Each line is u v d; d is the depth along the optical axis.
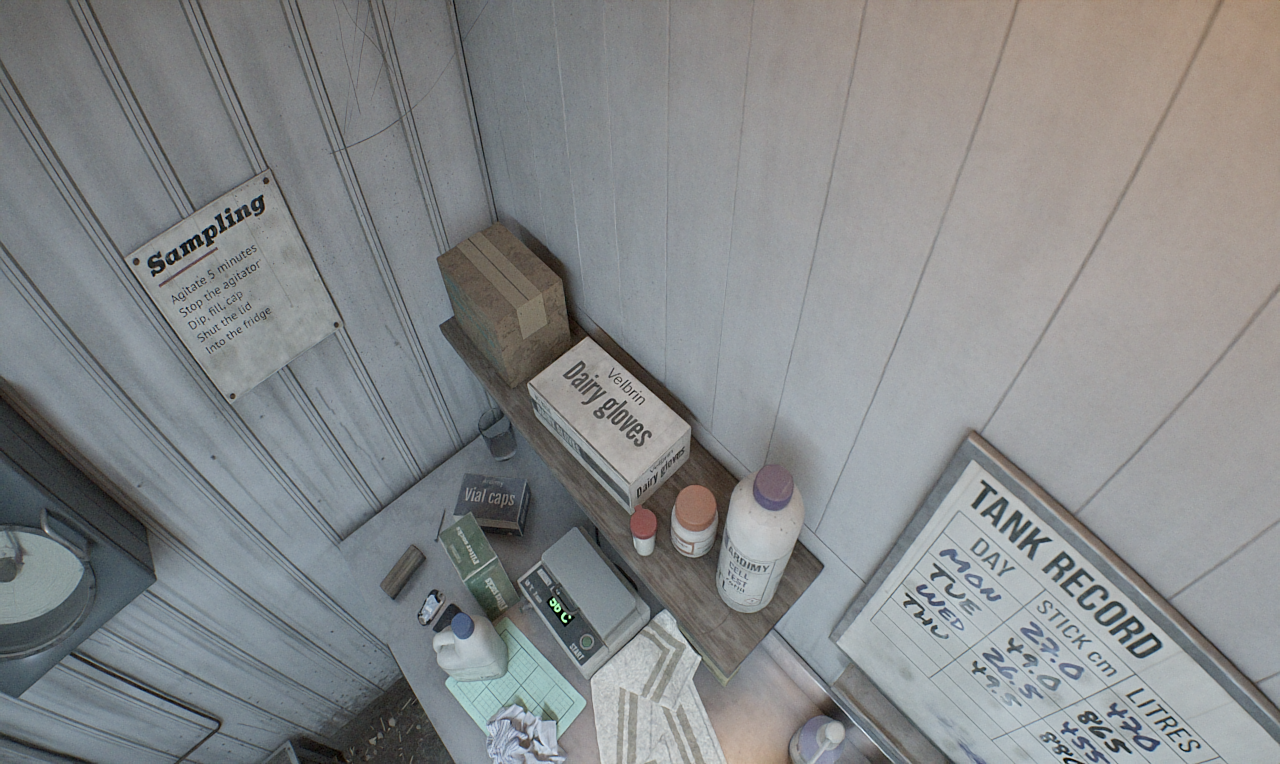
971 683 0.616
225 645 1.110
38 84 0.440
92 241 0.575
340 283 0.912
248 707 1.268
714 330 0.704
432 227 0.989
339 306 0.934
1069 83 0.275
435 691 1.043
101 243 0.583
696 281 0.680
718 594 0.755
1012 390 0.414
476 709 1.025
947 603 0.583
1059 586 0.445
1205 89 0.219
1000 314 0.392
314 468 1.077
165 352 0.731
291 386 0.937
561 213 0.860
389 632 1.102
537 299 0.865
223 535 0.979
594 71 0.615
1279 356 0.244
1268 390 0.257
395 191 0.896
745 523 0.588
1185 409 0.307
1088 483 0.394
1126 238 0.292
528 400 0.929
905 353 0.485
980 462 0.458
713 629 0.729
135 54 0.509
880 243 0.448
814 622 0.897
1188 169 0.245
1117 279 0.309
